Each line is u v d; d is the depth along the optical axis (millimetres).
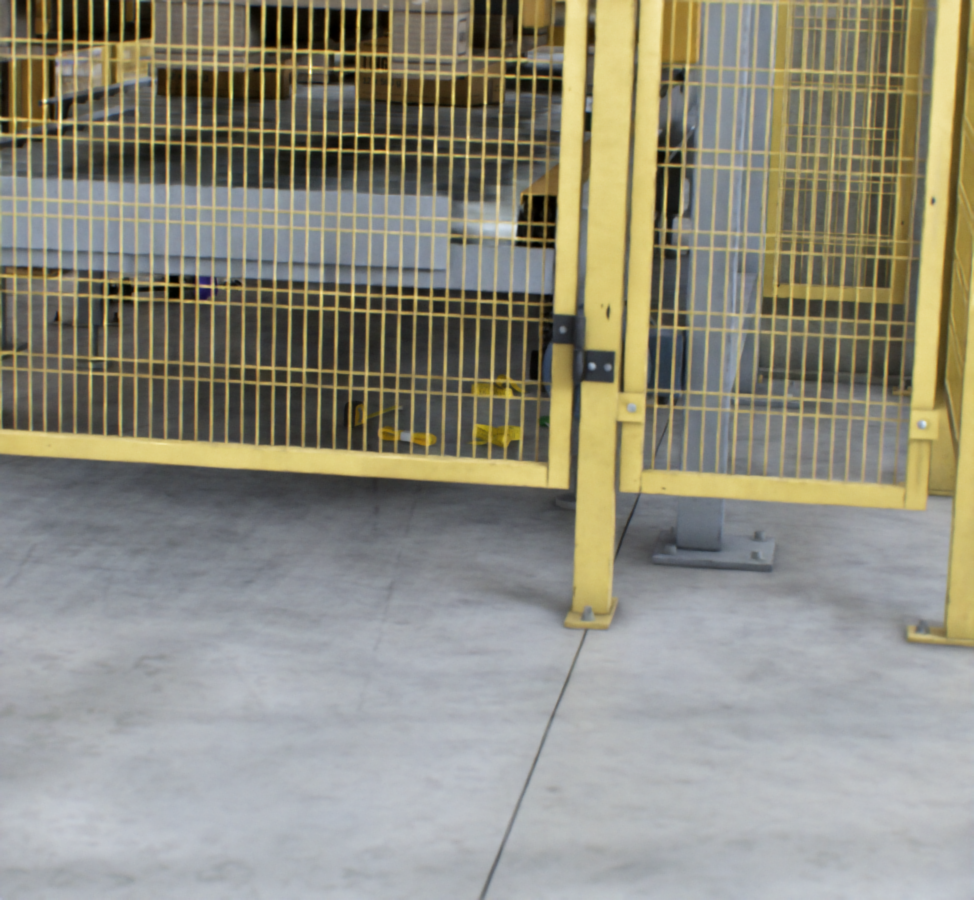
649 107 3466
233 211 4016
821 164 5468
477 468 3594
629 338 3531
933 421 3485
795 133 5463
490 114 5770
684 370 3911
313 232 4004
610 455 3552
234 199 4012
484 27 4442
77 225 4056
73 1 4538
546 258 3969
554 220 4000
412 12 3929
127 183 4032
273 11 4489
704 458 3931
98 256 4072
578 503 3572
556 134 5370
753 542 4025
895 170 5448
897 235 5383
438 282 4001
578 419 3829
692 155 8376
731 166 3482
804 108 5450
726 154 3837
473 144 5025
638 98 3466
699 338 3897
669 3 3979
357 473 3620
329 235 4001
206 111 5625
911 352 5517
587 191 4167
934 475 4449
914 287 5490
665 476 3561
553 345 3545
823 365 5550
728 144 3834
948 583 3530
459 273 3993
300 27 4487
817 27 5414
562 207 3506
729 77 3815
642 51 3453
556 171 4297
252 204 4009
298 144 4939
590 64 6495
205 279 6304
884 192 5460
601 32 3442
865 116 5435
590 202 3489
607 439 3549
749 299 4866
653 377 3883
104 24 4540
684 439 3930
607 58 3448
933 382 3482
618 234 3492
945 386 4337
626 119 3460
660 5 3438
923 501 3516
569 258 3518
